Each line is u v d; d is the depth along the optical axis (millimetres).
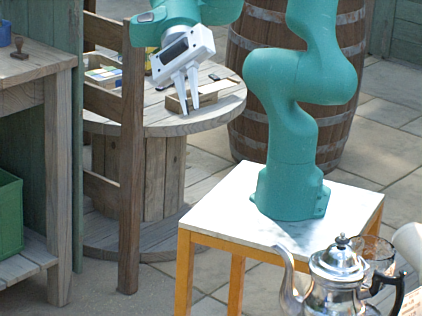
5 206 3052
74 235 3214
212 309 3307
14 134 3266
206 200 2327
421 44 5559
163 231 3676
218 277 3493
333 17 2151
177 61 1705
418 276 1959
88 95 3189
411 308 1794
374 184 4246
